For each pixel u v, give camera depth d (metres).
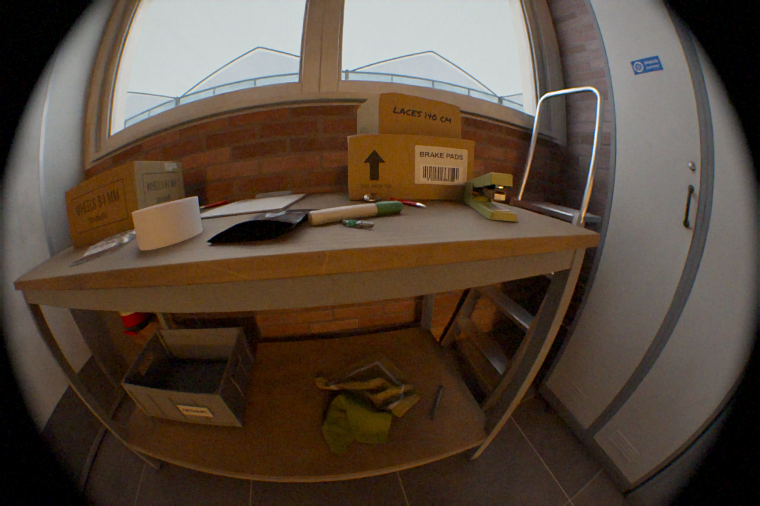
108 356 0.527
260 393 0.605
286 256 0.169
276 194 0.613
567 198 0.996
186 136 0.575
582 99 0.707
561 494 0.307
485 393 0.826
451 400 0.606
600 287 0.523
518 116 0.841
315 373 0.718
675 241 0.251
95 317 0.500
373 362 0.778
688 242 0.208
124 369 0.617
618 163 0.402
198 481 0.356
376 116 0.428
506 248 0.212
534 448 0.524
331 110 0.680
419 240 0.198
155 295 0.165
